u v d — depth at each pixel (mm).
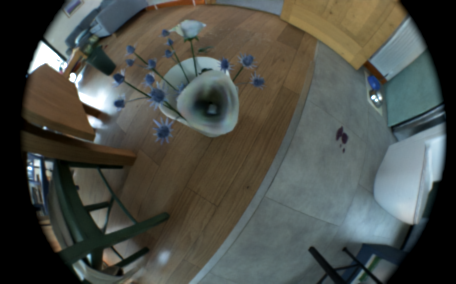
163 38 857
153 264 418
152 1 1000
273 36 785
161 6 1151
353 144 558
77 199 165
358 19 344
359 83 668
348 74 689
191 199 537
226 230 494
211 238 483
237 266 431
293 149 575
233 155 581
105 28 772
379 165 502
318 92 648
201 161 580
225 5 987
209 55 744
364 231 391
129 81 746
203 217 513
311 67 695
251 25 833
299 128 599
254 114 625
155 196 541
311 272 369
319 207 492
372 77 644
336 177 523
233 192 540
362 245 354
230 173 562
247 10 928
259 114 624
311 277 353
